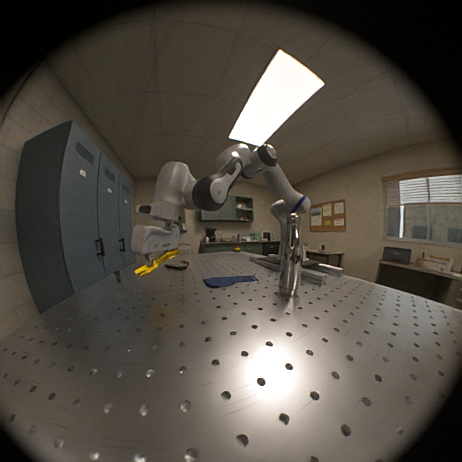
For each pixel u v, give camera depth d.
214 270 0.658
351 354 0.096
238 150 0.330
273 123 0.851
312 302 0.261
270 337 0.178
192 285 0.450
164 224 2.404
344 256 1.637
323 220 1.973
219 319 0.244
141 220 2.244
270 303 0.290
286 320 0.215
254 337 0.184
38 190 0.224
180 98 0.570
